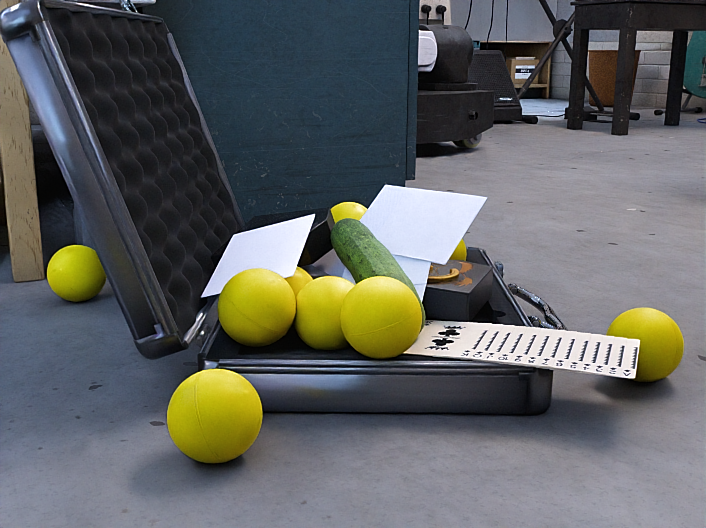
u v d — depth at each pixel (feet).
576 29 10.049
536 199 5.364
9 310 3.014
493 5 11.747
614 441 2.024
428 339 2.301
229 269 2.526
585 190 5.728
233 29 3.757
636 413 2.182
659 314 2.333
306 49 3.923
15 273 3.355
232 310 2.185
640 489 1.802
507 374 2.122
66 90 1.957
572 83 10.196
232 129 3.860
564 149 8.162
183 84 3.211
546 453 1.961
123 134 2.317
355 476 1.850
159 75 2.855
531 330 2.336
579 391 2.322
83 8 2.243
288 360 2.134
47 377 2.399
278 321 2.199
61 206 5.028
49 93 1.958
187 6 3.649
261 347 2.377
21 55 1.937
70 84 1.955
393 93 4.167
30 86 1.955
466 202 2.631
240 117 3.863
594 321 2.929
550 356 2.138
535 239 4.213
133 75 2.629
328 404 2.147
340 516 1.690
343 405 2.147
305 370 2.125
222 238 3.049
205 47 3.723
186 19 3.660
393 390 2.136
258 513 1.699
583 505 1.737
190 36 3.684
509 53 18.178
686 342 2.722
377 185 4.247
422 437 2.039
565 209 5.027
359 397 2.142
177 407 1.830
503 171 6.623
